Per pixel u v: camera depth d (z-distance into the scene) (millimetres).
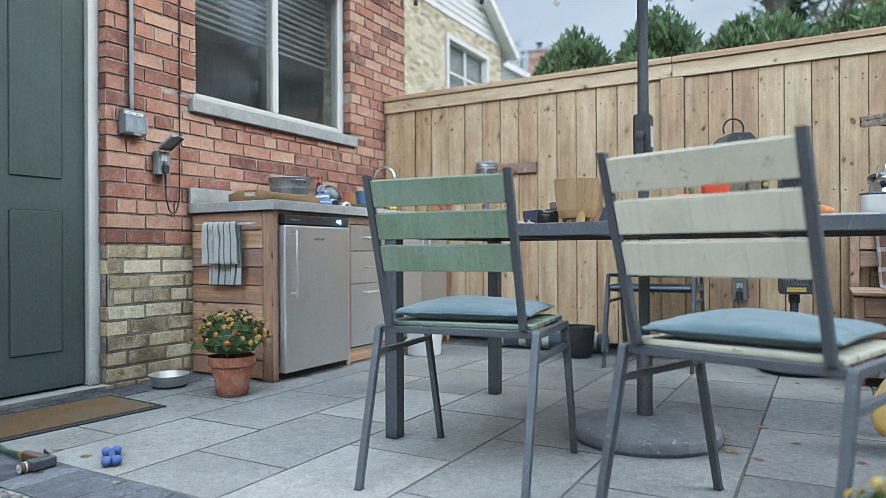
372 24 5211
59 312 3153
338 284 3813
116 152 3327
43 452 2237
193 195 3691
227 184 3936
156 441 2360
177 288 3631
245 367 3090
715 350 1410
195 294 3694
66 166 3193
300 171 4486
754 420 2606
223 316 3256
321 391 3199
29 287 3035
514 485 1896
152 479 1961
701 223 1321
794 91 3940
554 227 2073
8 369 2961
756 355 1347
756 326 1371
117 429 2524
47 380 3109
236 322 3105
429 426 2544
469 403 2926
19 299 2997
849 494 1158
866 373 1218
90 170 3265
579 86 4556
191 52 3726
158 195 3527
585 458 2140
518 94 4774
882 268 3619
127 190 3371
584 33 5867
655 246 1411
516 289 1764
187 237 3687
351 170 4970
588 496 1807
